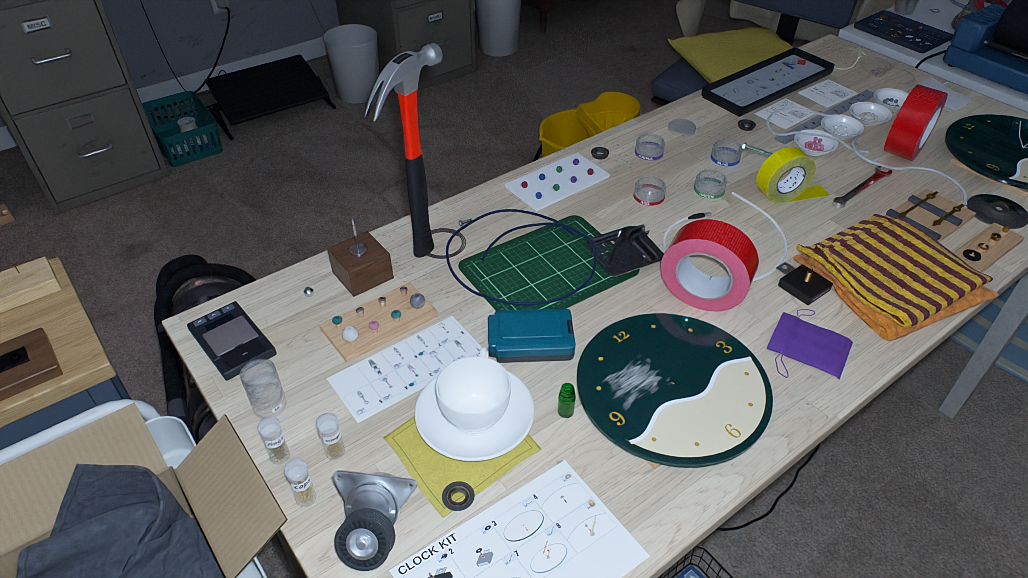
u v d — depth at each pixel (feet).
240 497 2.700
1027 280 5.167
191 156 8.834
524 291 3.627
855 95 5.082
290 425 3.044
